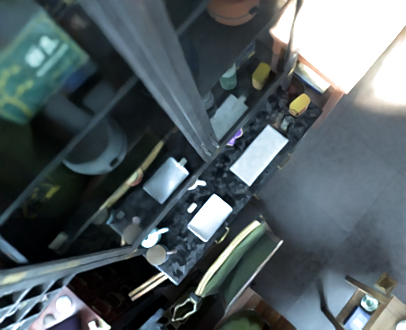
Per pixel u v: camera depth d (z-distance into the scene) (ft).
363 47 4.943
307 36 4.992
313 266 7.284
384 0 5.352
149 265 7.269
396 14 5.320
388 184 7.541
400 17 5.313
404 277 7.263
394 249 7.344
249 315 5.182
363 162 7.607
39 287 4.207
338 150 7.643
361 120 7.743
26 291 3.745
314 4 5.211
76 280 5.170
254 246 6.307
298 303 7.176
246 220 7.414
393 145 7.666
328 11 5.151
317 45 4.988
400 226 7.413
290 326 5.768
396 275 7.267
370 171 7.580
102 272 6.044
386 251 7.337
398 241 7.368
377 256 7.321
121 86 1.848
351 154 7.632
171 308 5.481
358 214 7.445
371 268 7.285
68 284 4.906
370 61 5.223
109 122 2.549
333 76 5.186
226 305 5.523
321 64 5.212
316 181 7.542
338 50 4.890
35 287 4.206
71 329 4.429
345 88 5.160
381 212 7.454
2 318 3.712
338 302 7.184
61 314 4.697
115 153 2.584
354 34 5.001
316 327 7.111
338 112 7.767
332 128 7.713
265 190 7.508
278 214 7.436
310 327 7.110
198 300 4.996
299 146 7.651
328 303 7.180
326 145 7.657
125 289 6.130
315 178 7.551
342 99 7.811
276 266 7.280
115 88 1.846
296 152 7.631
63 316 4.693
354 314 6.024
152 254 4.547
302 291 7.211
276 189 7.512
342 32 4.986
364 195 7.504
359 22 5.016
